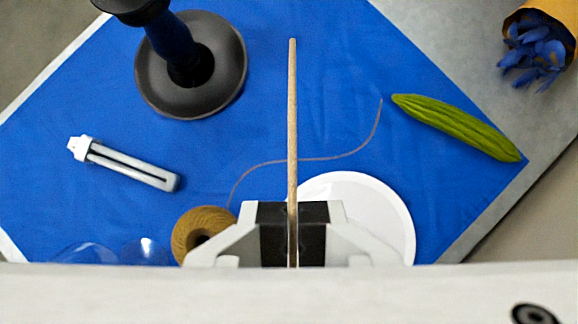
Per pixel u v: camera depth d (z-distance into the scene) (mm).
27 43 1472
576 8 444
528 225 491
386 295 74
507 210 523
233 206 537
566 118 530
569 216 430
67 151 552
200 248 103
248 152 542
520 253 454
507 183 525
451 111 499
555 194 496
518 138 531
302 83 547
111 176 546
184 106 546
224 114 548
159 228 538
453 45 545
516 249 469
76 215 544
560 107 532
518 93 536
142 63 551
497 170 527
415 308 70
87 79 560
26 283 78
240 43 545
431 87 540
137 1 319
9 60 1469
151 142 548
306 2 557
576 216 419
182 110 544
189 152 545
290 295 75
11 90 1458
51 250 541
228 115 547
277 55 552
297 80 548
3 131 559
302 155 539
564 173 520
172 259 534
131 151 548
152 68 554
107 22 566
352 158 536
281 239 118
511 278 76
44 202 547
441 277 77
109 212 542
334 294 74
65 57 565
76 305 72
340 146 538
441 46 546
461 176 529
